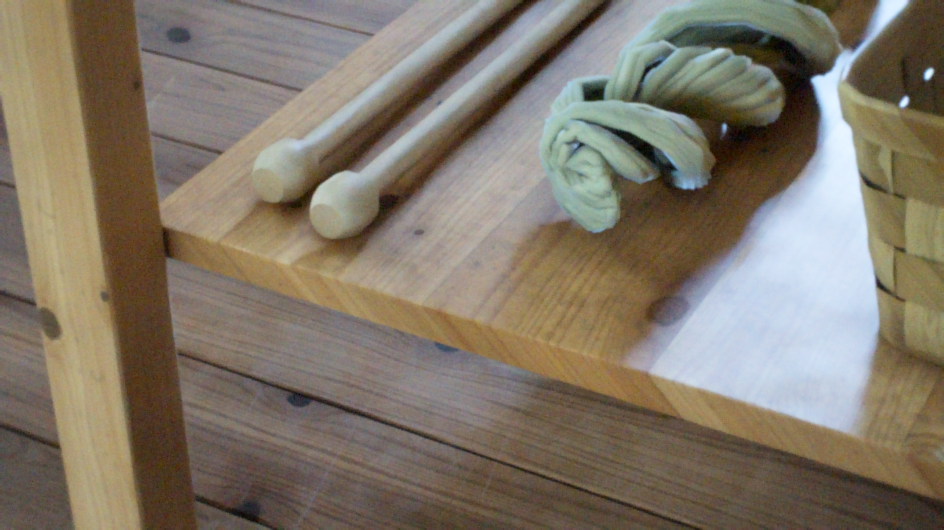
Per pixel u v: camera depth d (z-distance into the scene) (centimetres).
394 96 81.5
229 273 74.2
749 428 65.2
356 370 97.4
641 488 89.3
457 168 78.4
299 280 72.4
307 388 96.1
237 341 99.6
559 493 89.1
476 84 81.3
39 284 73.8
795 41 79.7
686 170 72.2
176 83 124.5
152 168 72.6
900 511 87.8
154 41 129.8
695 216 75.1
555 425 93.4
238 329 100.6
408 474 90.3
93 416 76.5
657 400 66.6
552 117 71.8
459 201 76.1
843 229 74.2
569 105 74.3
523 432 93.0
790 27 79.2
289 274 72.5
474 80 81.7
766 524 87.1
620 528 86.9
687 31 80.4
